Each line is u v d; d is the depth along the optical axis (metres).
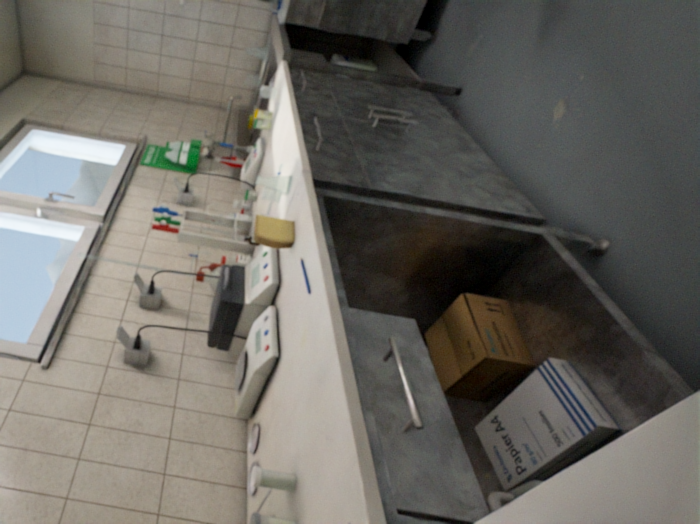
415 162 1.456
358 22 2.425
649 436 0.252
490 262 1.395
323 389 0.778
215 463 1.277
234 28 2.996
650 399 0.879
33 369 1.431
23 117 2.803
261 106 2.766
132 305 1.703
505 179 1.451
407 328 0.892
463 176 1.424
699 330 0.983
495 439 1.194
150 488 1.201
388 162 1.427
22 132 2.695
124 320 1.640
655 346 1.067
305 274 1.010
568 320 1.094
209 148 2.663
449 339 1.331
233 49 3.084
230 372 1.527
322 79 2.026
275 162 1.741
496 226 1.227
